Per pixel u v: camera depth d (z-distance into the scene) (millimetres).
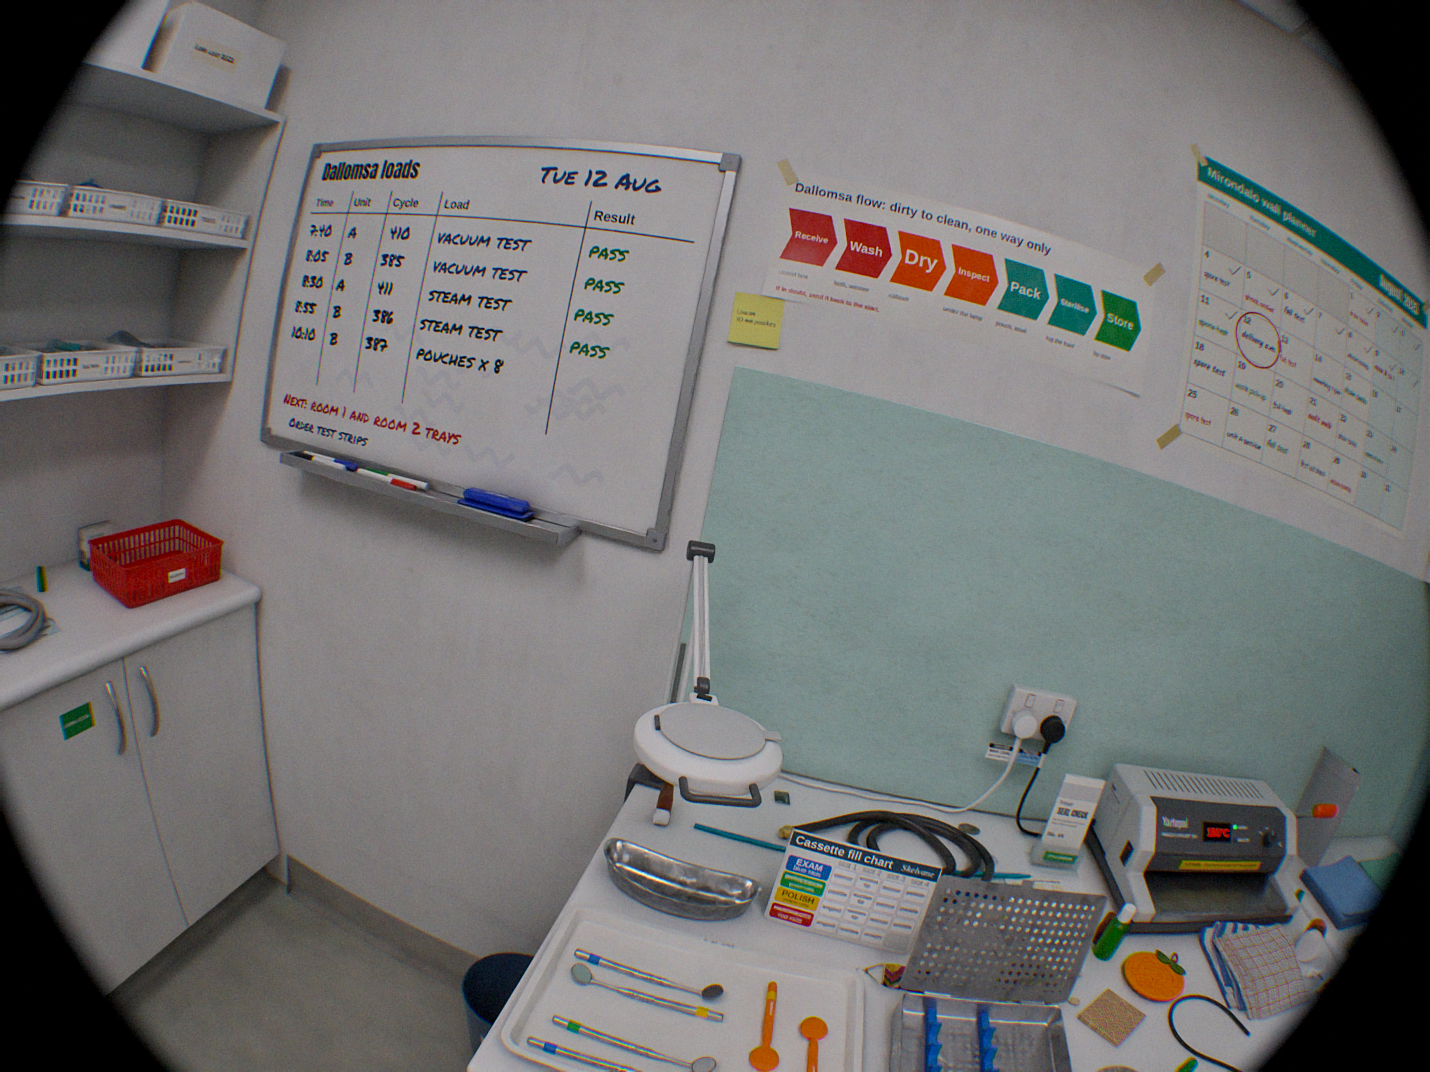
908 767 1111
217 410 1286
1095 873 918
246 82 998
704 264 1047
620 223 1060
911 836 1004
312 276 1179
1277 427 906
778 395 1062
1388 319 800
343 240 1155
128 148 929
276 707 1372
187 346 1234
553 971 616
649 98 1028
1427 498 823
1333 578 906
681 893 798
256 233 1205
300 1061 959
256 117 1076
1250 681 970
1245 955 626
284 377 1222
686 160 1026
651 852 820
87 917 718
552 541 1077
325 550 1269
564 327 1102
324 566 1275
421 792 1316
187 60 806
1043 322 973
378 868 1390
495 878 1317
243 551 1322
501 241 1099
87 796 791
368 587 1259
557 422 1127
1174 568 979
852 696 1110
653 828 925
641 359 1087
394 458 1195
